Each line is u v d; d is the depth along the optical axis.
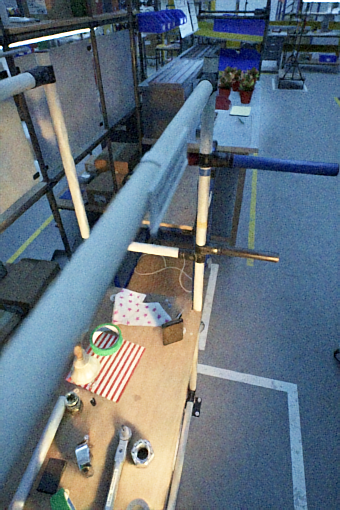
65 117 1.578
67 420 0.752
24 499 0.619
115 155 2.671
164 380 0.828
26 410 0.119
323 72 7.885
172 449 0.703
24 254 2.402
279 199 3.027
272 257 0.815
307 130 4.549
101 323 0.973
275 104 5.625
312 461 1.331
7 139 1.211
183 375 0.839
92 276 0.169
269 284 2.142
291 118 4.990
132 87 2.411
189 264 1.936
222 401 1.529
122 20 2.010
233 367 1.668
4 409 0.114
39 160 1.385
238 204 2.066
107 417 0.756
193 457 1.345
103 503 0.629
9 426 0.112
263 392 1.562
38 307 0.151
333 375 1.630
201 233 0.815
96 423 0.746
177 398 0.791
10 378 0.121
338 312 1.952
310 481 1.277
